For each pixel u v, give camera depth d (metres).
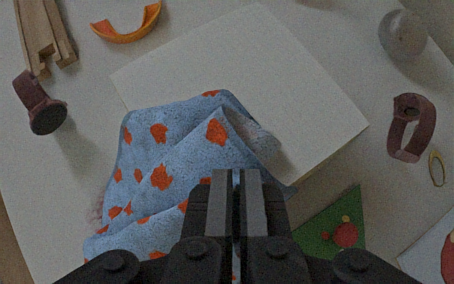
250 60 0.170
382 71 0.236
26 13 0.229
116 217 0.166
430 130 0.171
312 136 0.157
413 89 0.233
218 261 0.070
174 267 0.068
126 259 0.070
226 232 0.080
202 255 0.070
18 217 0.187
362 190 0.204
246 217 0.086
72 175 0.199
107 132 0.209
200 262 0.070
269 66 0.170
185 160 0.132
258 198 0.094
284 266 0.068
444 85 0.237
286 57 0.172
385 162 0.211
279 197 0.101
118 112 0.214
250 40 0.175
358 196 0.197
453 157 0.215
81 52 0.230
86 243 0.150
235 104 0.154
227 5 0.249
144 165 0.157
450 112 0.229
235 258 0.139
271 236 0.077
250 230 0.081
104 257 0.070
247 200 0.093
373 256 0.068
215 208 0.090
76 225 0.188
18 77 0.171
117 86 0.163
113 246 0.136
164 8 0.246
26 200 0.191
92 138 0.208
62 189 0.195
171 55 0.169
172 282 0.064
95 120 0.212
